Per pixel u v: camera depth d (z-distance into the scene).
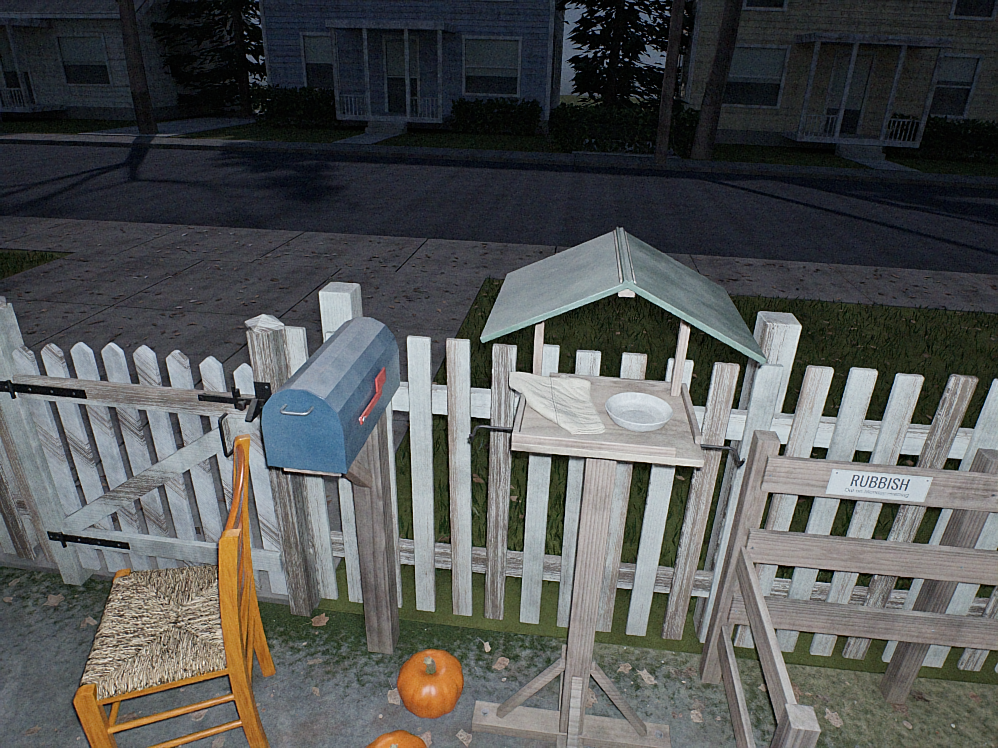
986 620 1.861
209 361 1.948
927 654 2.115
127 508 2.253
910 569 1.808
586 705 2.037
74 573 2.399
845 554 1.814
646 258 1.361
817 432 1.845
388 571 2.050
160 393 1.992
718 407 1.826
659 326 5.068
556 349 1.813
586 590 1.658
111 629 1.661
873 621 1.903
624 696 2.074
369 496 1.914
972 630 1.873
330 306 1.912
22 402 2.096
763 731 1.970
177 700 2.006
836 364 4.503
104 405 2.040
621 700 1.856
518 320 1.195
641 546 2.068
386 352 1.697
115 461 2.167
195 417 2.045
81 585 2.431
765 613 1.636
